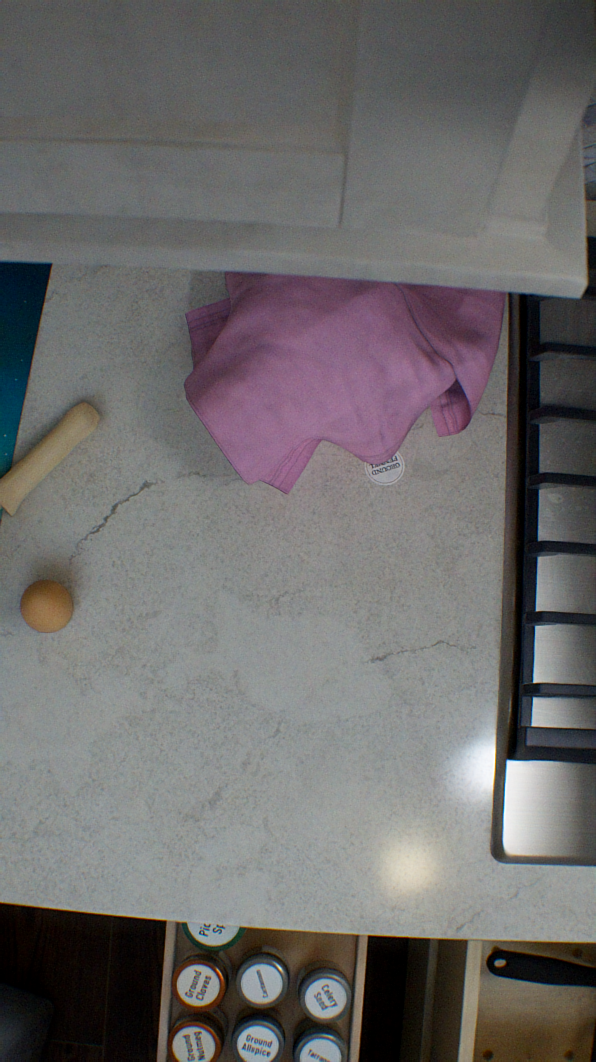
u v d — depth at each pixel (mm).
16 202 452
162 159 415
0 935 1736
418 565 935
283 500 947
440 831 887
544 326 973
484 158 398
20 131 406
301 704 910
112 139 406
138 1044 1699
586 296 935
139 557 936
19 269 992
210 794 894
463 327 943
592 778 888
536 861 875
